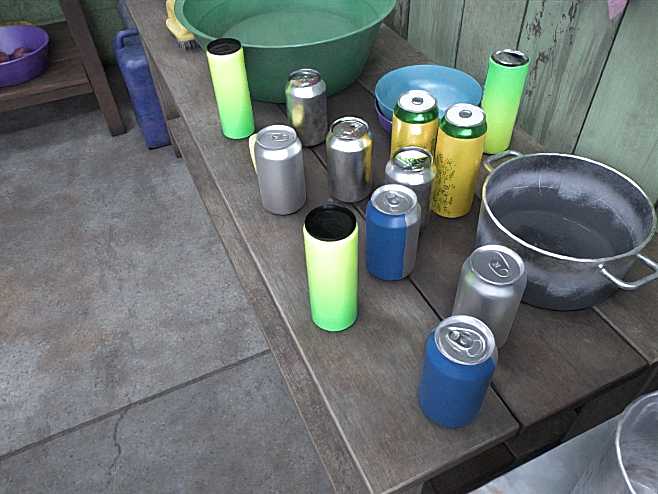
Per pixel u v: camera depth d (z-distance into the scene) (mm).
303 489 1079
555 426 986
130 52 1728
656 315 642
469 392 494
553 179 730
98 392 1246
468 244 734
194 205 1699
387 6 965
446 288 681
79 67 1861
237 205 808
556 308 641
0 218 1685
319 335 637
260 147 711
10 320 1402
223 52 829
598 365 598
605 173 687
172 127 1726
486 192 689
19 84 1788
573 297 624
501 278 537
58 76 1820
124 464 1127
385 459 532
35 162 1887
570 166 710
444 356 480
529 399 572
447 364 480
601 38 774
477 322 504
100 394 1242
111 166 1858
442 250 728
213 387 1246
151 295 1445
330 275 565
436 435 547
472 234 748
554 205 758
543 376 590
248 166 875
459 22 1056
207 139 932
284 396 1223
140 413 1206
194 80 1080
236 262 1301
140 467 1121
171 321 1382
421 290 682
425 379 522
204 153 904
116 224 1648
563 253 713
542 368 597
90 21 2229
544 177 731
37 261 1549
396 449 538
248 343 1327
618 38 747
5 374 1289
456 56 1106
